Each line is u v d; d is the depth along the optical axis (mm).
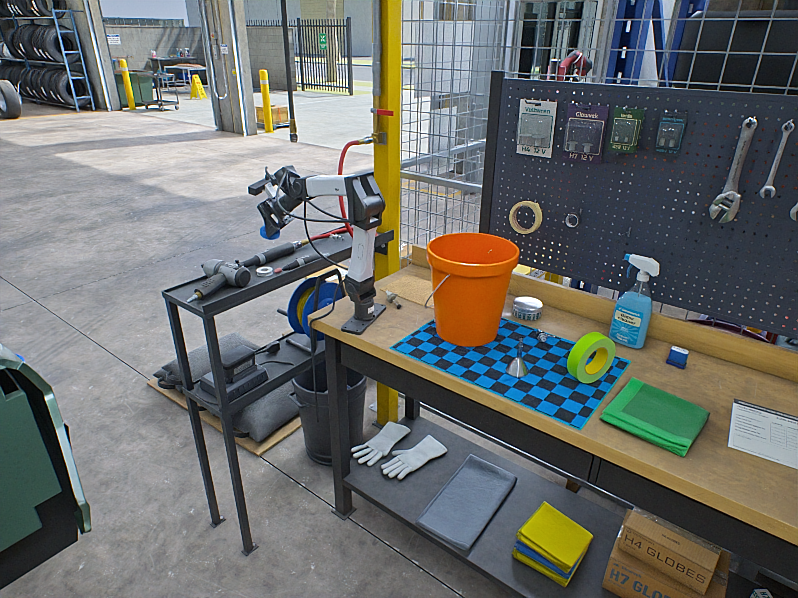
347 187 1486
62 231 5087
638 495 1242
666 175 1437
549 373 1444
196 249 4704
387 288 1910
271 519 2109
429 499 1950
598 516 1888
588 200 1592
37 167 7426
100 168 7406
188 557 1954
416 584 1866
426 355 1520
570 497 1964
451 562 1945
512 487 2005
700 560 1460
